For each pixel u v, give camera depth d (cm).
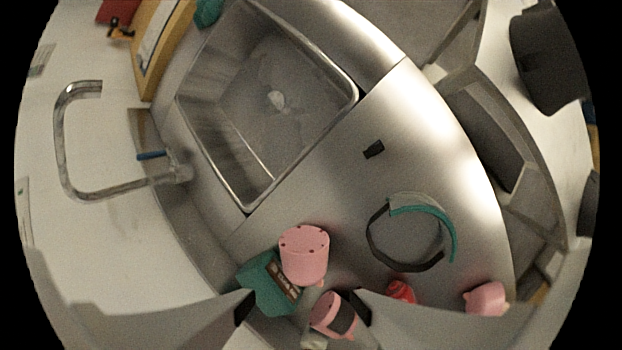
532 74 11.5
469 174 23.4
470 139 70.4
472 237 24.2
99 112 29.0
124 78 43.4
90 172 21.8
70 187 10.3
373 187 29.5
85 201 14.4
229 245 42.4
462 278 25.4
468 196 23.9
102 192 18.9
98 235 18.4
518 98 16.7
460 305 25.8
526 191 70.8
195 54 37.3
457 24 38.2
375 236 30.6
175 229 35.5
